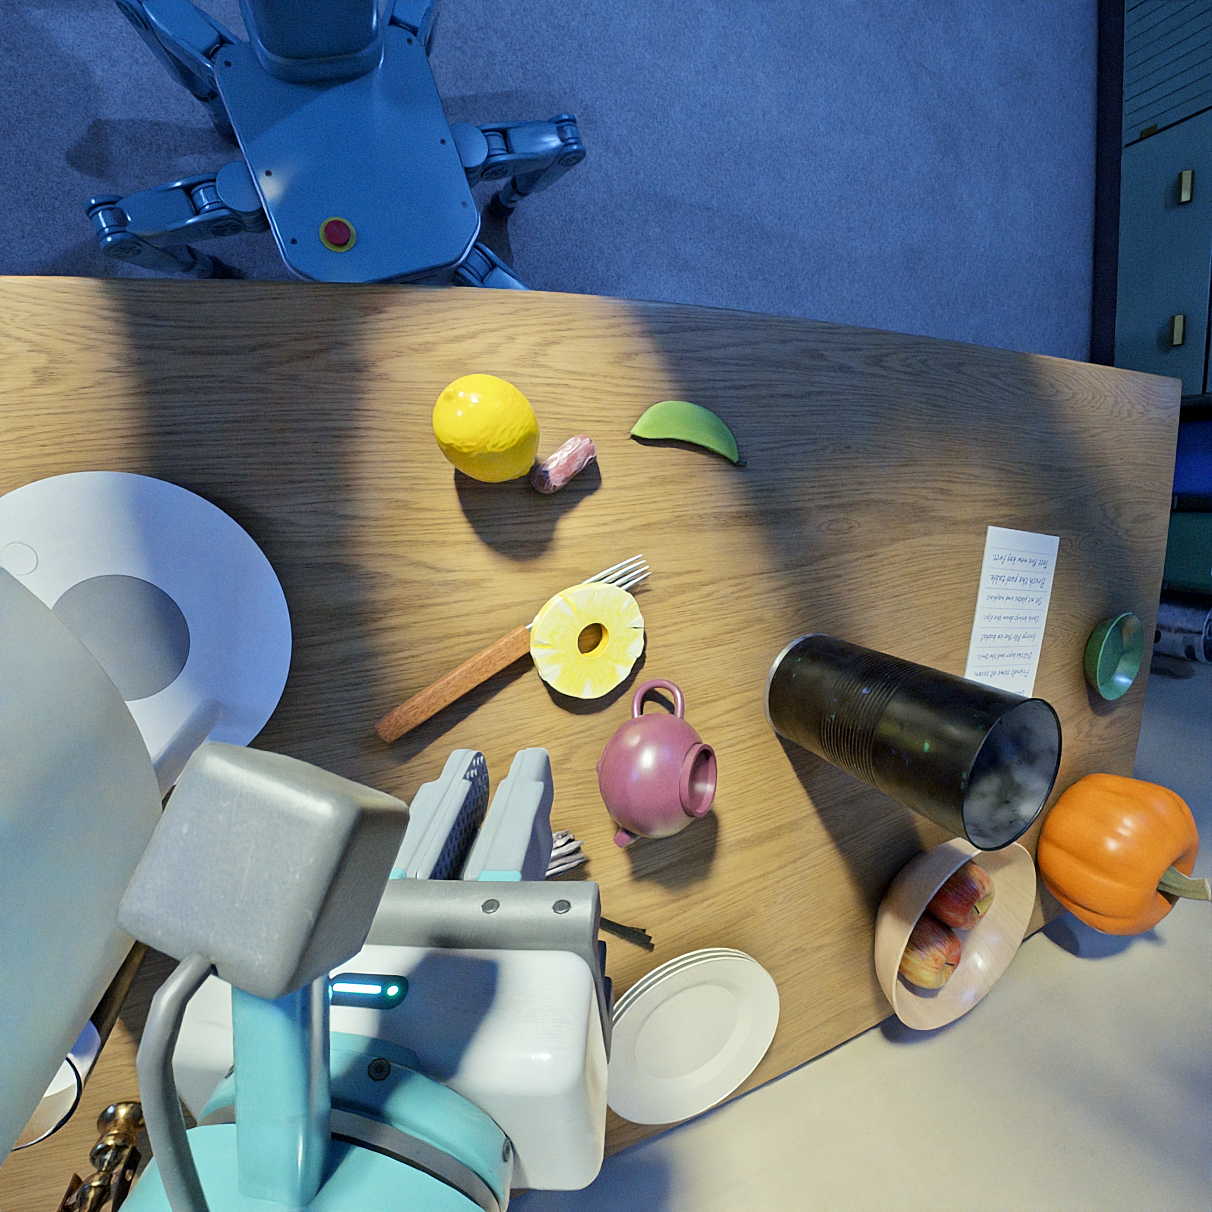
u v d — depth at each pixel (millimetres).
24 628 102
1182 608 1720
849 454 492
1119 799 651
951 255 1471
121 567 293
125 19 764
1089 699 718
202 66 648
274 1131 70
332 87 681
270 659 331
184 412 306
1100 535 669
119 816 116
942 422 530
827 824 554
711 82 1140
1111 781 687
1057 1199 482
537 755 215
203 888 59
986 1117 566
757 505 463
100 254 808
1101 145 1643
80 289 277
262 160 667
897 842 603
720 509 451
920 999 599
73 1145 336
